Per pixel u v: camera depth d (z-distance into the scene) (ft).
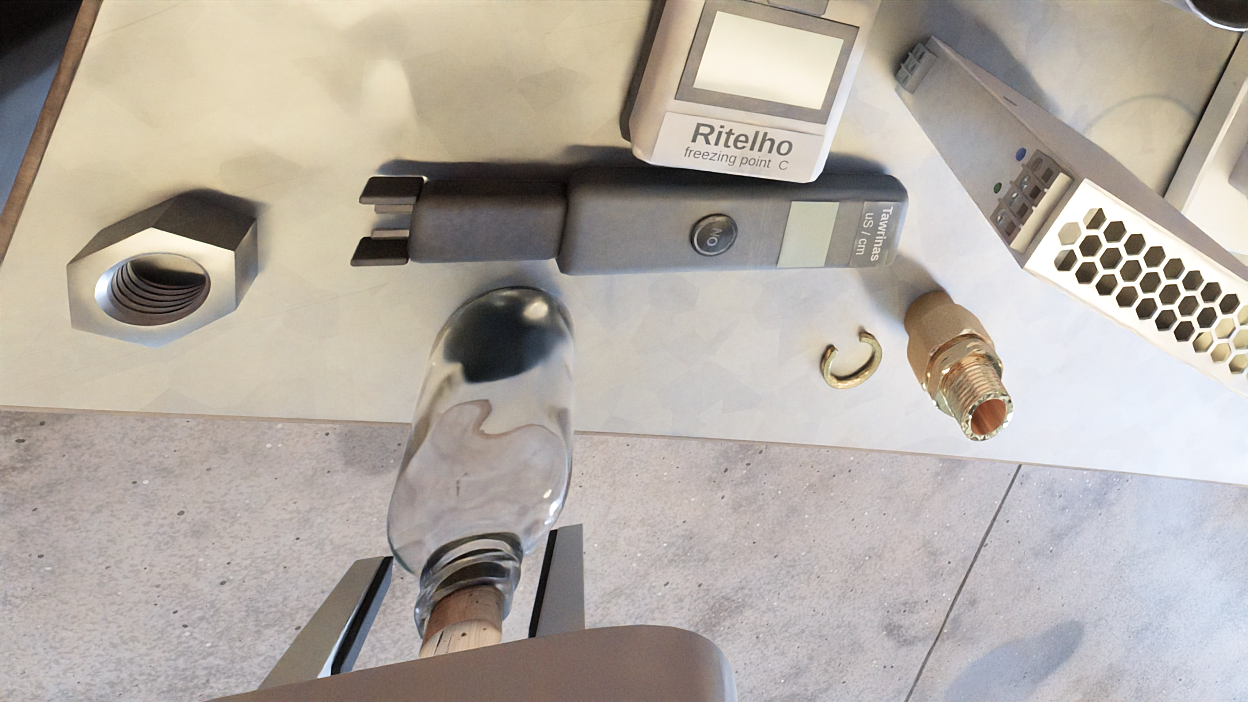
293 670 0.535
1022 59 1.034
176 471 3.507
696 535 4.646
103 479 3.413
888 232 0.952
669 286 0.931
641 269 0.846
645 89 0.780
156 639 3.676
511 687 0.268
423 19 0.756
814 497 4.910
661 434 0.984
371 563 0.642
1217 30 1.152
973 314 1.062
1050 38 1.042
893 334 1.081
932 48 0.947
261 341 0.785
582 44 0.815
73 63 0.677
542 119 0.822
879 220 0.942
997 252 1.111
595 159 0.855
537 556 4.286
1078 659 6.399
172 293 0.734
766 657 5.117
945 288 1.093
